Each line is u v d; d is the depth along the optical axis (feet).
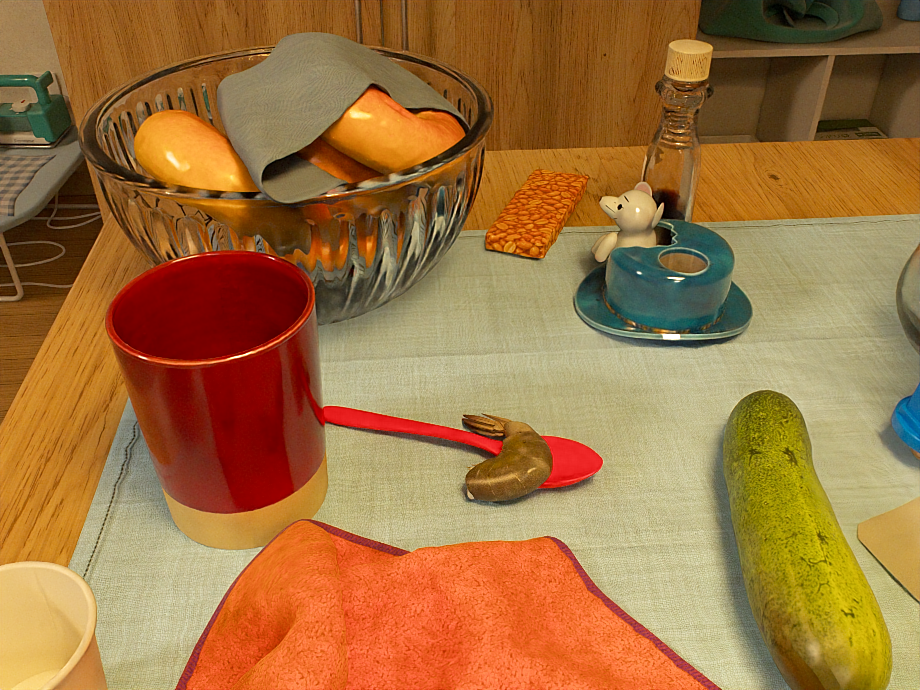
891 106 6.952
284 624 1.090
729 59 6.910
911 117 6.689
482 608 1.141
